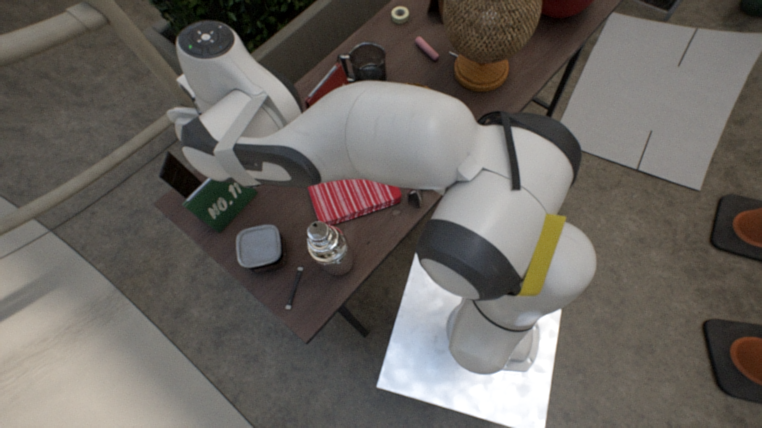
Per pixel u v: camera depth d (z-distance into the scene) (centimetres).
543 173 40.7
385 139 39.9
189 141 55.9
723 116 202.0
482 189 39.9
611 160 195.7
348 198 115.4
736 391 157.3
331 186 117.0
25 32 127.2
